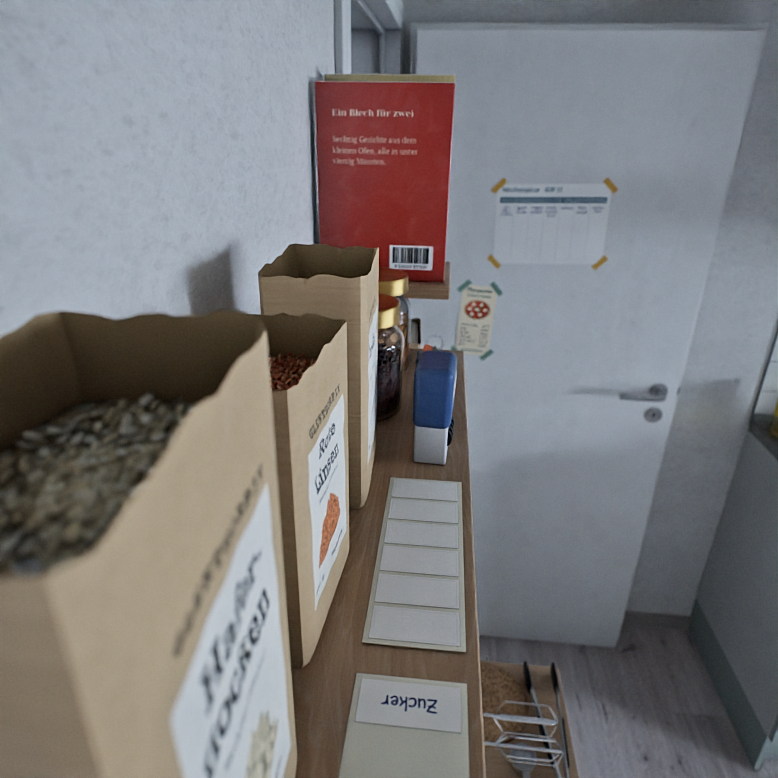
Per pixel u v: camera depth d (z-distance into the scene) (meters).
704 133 1.471
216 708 0.128
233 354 0.167
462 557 0.353
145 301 0.301
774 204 1.651
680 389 1.902
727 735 1.889
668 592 2.237
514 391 1.810
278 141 0.518
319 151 0.635
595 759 1.811
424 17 1.555
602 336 1.710
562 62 1.441
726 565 2.016
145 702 0.091
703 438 1.963
